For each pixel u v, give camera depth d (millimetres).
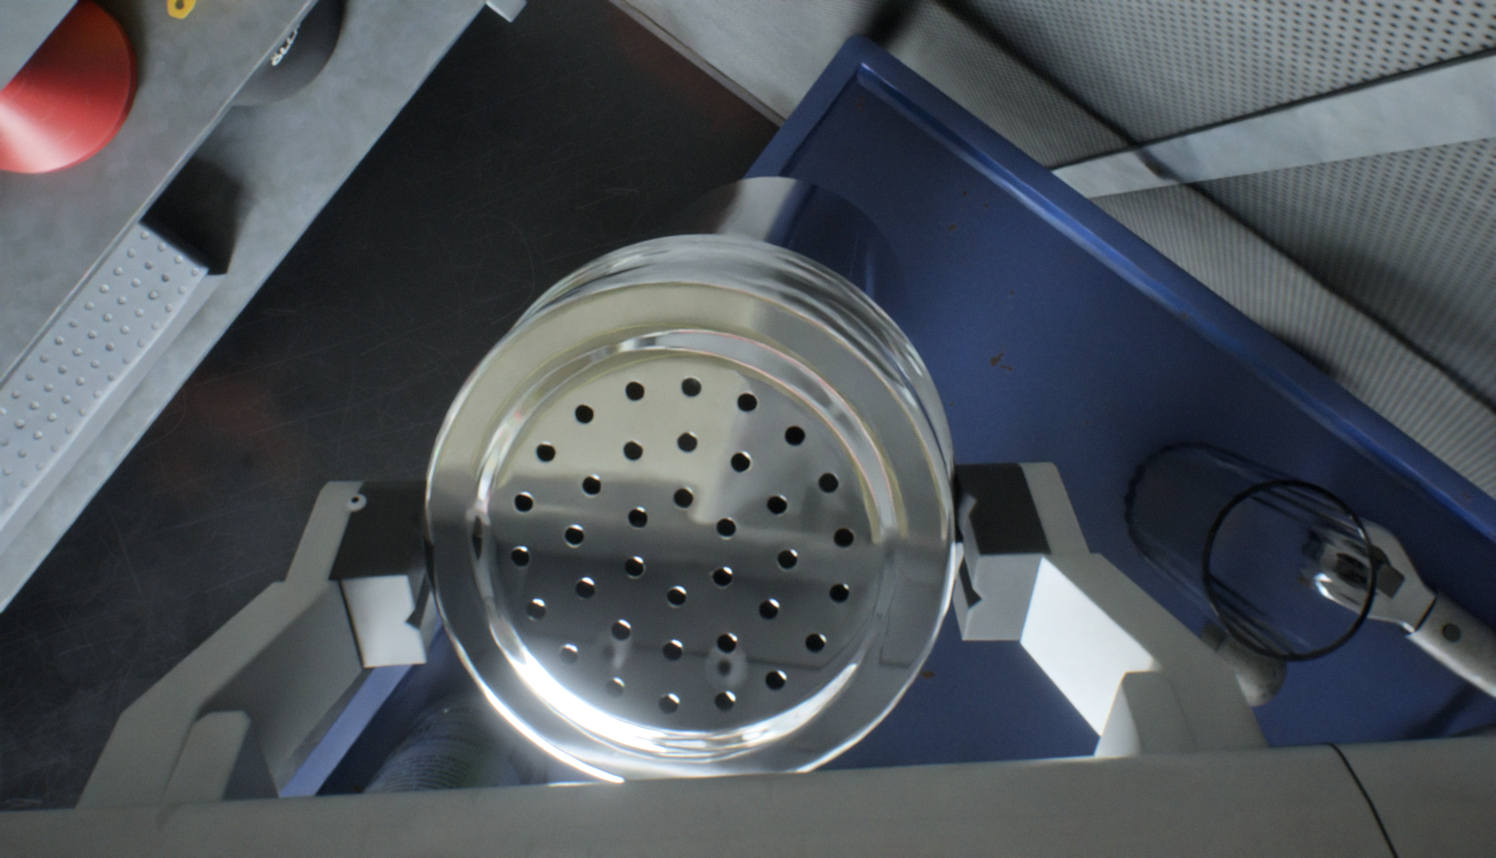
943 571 127
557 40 1393
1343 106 327
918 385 142
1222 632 470
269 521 1327
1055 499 142
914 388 133
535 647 131
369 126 1248
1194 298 476
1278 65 339
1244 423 493
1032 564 136
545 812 98
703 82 1392
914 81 483
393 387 1346
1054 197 480
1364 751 106
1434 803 100
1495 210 329
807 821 97
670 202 1376
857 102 504
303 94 1250
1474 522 481
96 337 1162
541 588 130
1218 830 98
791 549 127
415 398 1345
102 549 1320
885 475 127
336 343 1350
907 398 127
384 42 1258
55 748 1297
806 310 127
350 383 1346
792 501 127
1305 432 493
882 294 173
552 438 129
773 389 126
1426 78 283
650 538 128
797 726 130
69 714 1301
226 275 1228
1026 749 477
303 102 1249
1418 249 393
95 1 914
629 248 147
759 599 128
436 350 1352
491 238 1367
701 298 127
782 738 131
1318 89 336
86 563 1318
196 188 1237
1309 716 481
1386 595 455
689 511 128
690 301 128
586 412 204
